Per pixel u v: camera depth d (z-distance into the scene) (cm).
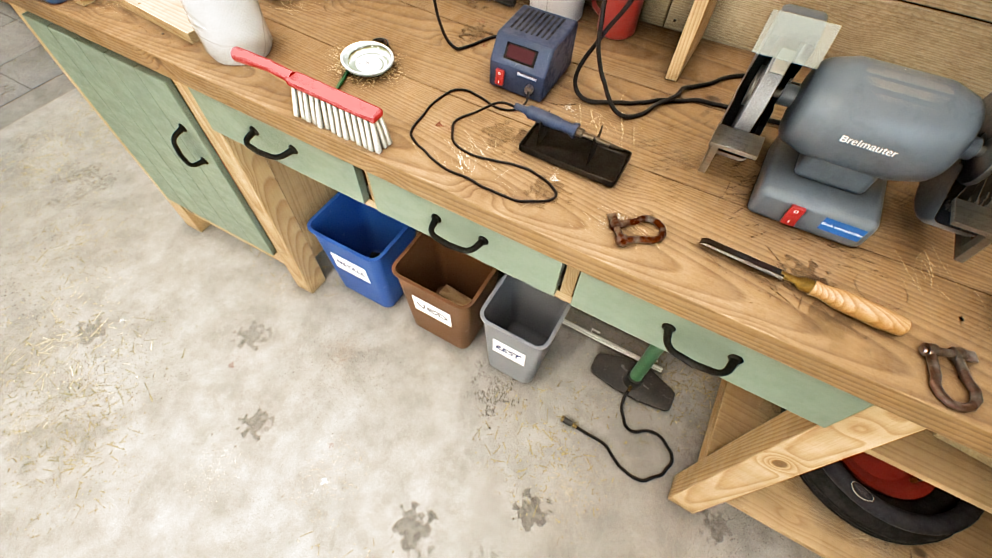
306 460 136.4
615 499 132.4
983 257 68.1
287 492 131.9
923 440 87.4
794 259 67.3
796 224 69.3
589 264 68.5
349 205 155.6
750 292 64.1
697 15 80.3
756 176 76.3
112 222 182.4
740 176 76.3
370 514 129.1
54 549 124.3
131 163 199.6
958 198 61.5
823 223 67.1
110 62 107.7
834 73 59.8
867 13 83.3
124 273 170.1
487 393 148.0
